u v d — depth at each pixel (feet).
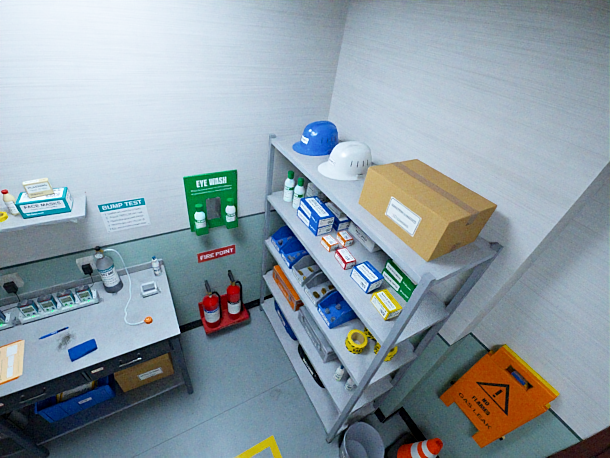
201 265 7.205
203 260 7.126
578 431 3.856
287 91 5.544
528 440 4.526
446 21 3.694
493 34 3.268
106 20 3.701
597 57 2.569
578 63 2.699
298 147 5.406
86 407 6.031
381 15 4.547
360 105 5.414
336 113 6.090
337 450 6.584
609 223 3.173
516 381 4.328
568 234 3.528
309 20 4.943
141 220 5.661
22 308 4.891
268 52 4.939
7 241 4.690
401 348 5.423
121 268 6.107
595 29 2.526
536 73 3.006
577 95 2.761
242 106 5.295
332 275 4.844
